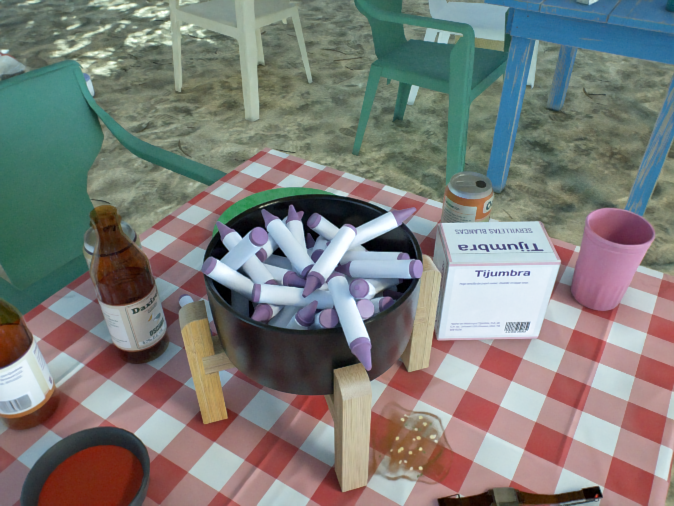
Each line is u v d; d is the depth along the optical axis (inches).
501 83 125.55
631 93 121.59
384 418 25.29
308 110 115.51
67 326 29.53
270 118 112.89
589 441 24.41
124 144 53.26
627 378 26.95
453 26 77.92
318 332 18.72
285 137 106.85
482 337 28.65
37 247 52.14
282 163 41.90
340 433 20.59
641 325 29.54
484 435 24.63
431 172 97.64
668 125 74.05
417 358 26.78
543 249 26.35
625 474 23.25
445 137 107.16
